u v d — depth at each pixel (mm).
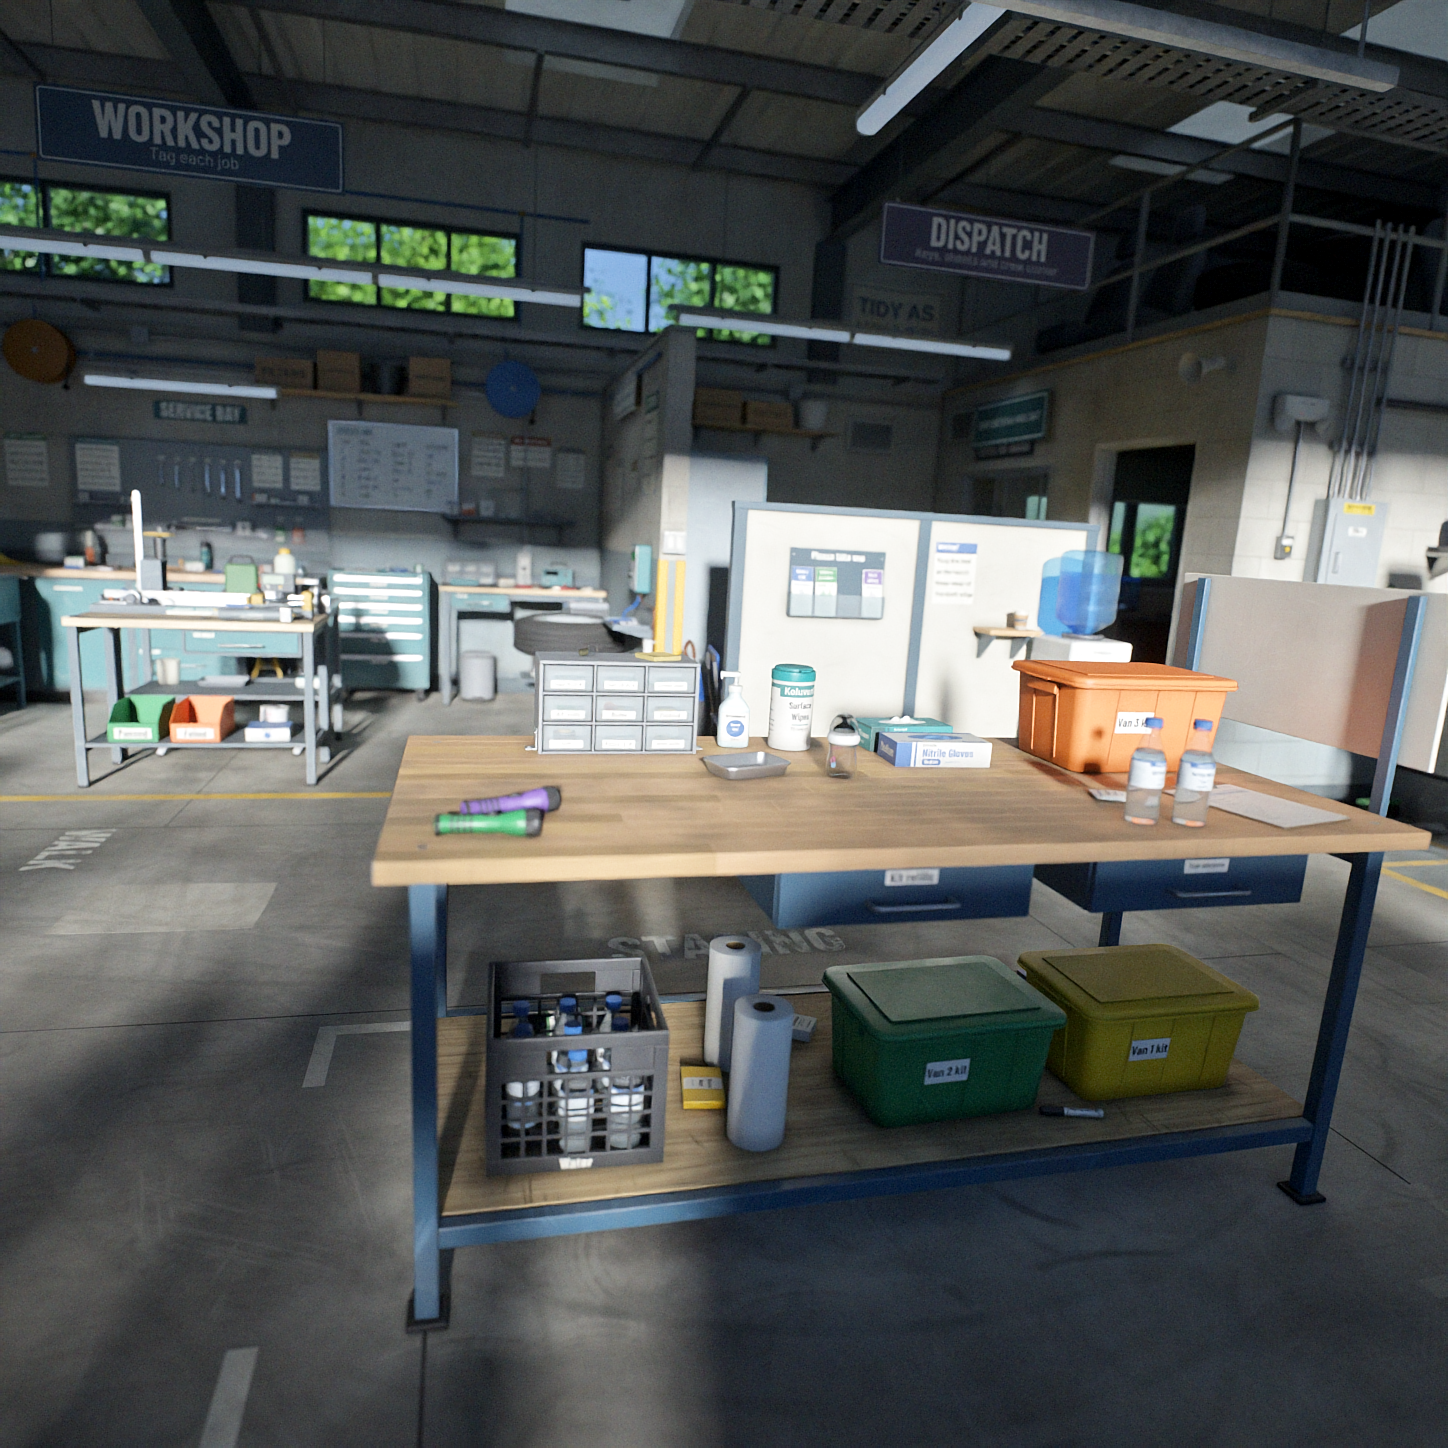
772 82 5890
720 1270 1852
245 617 4761
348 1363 1597
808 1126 2010
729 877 3986
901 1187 1871
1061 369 6655
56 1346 1590
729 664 4370
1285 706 2330
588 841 1605
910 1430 1533
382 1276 1788
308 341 7084
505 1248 1877
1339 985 2048
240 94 6151
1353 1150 2335
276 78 6426
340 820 4438
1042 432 6788
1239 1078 2282
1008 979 2217
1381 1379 1668
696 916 3563
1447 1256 1981
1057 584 4695
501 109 6759
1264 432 5031
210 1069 2416
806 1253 1908
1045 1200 2102
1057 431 6702
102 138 3998
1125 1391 1624
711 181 7597
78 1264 1767
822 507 4321
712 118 6789
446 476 7483
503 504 7641
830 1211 2033
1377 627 2090
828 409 8103
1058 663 2445
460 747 2214
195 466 7049
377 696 7506
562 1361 1627
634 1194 1777
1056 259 5088
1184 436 5502
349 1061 2490
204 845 4009
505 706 7388
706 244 7684
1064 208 7925
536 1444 1474
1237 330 5115
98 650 6588
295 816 4459
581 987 2965
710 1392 1583
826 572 4384
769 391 7926
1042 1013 2062
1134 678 2264
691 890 3818
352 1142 2168
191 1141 2136
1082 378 6426
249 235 6859
